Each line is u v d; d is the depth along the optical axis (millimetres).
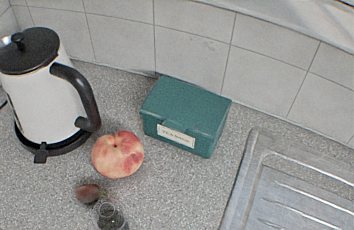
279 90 620
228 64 622
